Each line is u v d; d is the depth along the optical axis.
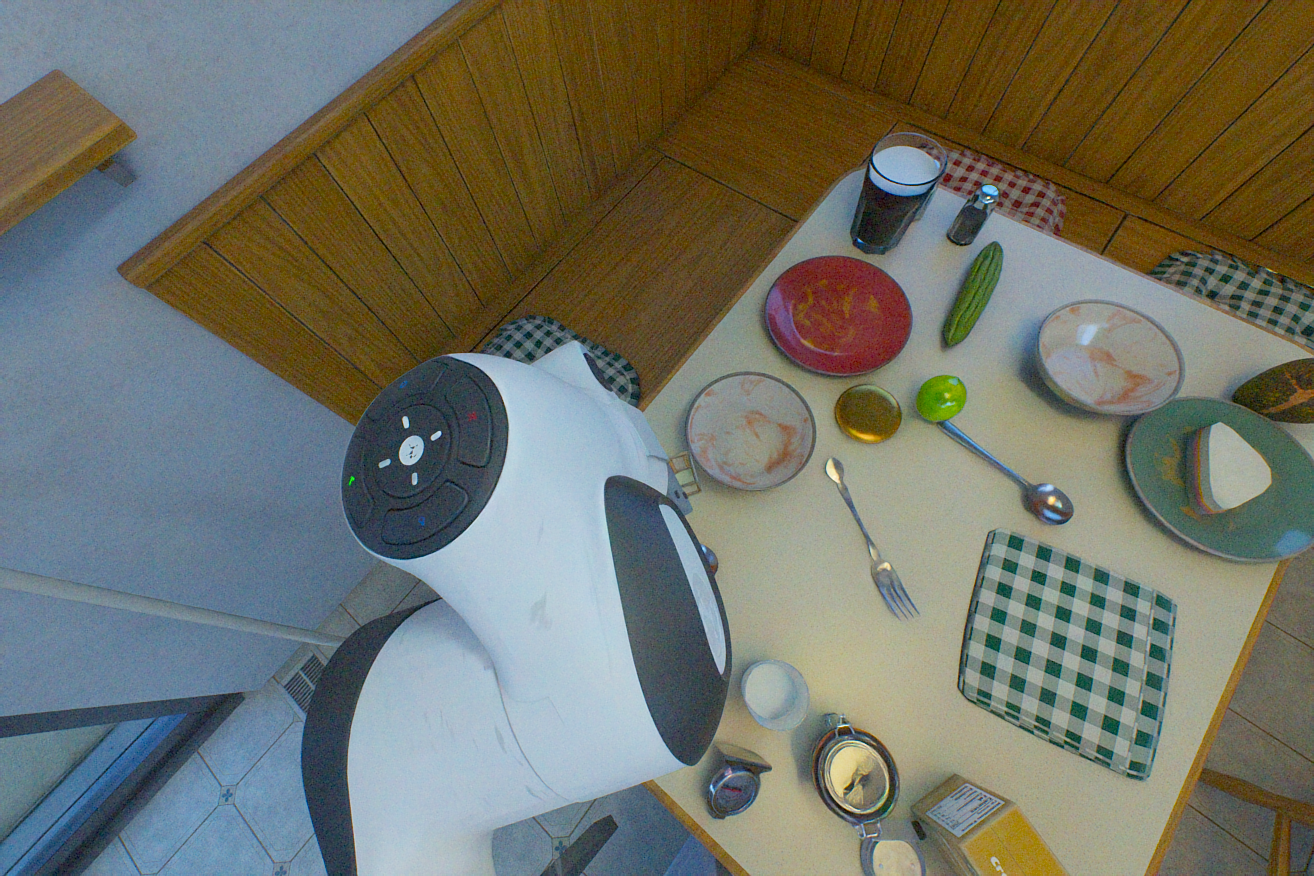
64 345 0.645
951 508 0.637
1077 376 0.671
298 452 1.020
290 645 1.354
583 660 0.173
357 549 1.346
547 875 0.185
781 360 0.734
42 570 0.773
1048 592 0.589
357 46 0.709
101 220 0.606
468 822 0.196
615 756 0.177
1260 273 1.010
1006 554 0.608
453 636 0.203
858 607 0.606
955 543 0.622
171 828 1.257
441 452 0.167
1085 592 0.585
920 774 0.542
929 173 0.679
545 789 0.186
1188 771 0.521
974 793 0.485
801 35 1.322
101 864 1.243
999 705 0.554
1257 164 0.966
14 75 0.500
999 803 0.449
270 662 1.328
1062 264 0.747
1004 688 0.559
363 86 0.718
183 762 1.308
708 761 0.564
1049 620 0.578
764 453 0.673
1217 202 1.044
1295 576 1.224
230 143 0.660
